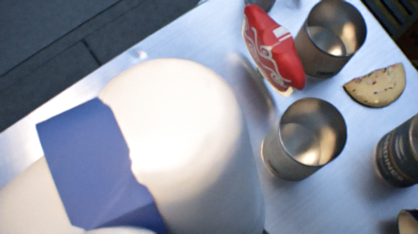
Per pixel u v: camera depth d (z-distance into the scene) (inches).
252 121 26.81
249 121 26.80
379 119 27.33
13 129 25.84
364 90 27.04
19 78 61.45
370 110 27.42
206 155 9.16
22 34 62.83
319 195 26.13
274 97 27.20
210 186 9.32
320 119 24.91
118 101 9.83
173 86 9.78
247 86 27.24
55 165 9.28
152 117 9.54
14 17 63.30
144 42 27.43
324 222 25.82
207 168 9.16
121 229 9.14
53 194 9.28
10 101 60.68
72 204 9.00
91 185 9.11
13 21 63.16
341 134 23.36
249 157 10.42
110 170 9.19
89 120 9.70
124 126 9.56
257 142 26.57
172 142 9.27
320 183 26.28
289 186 26.14
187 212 9.67
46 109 26.21
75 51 62.72
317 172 26.41
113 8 64.43
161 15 64.61
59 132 9.63
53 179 9.17
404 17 63.13
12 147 25.62
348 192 26.27
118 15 64.25
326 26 28.08
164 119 9.49
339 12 26.35
